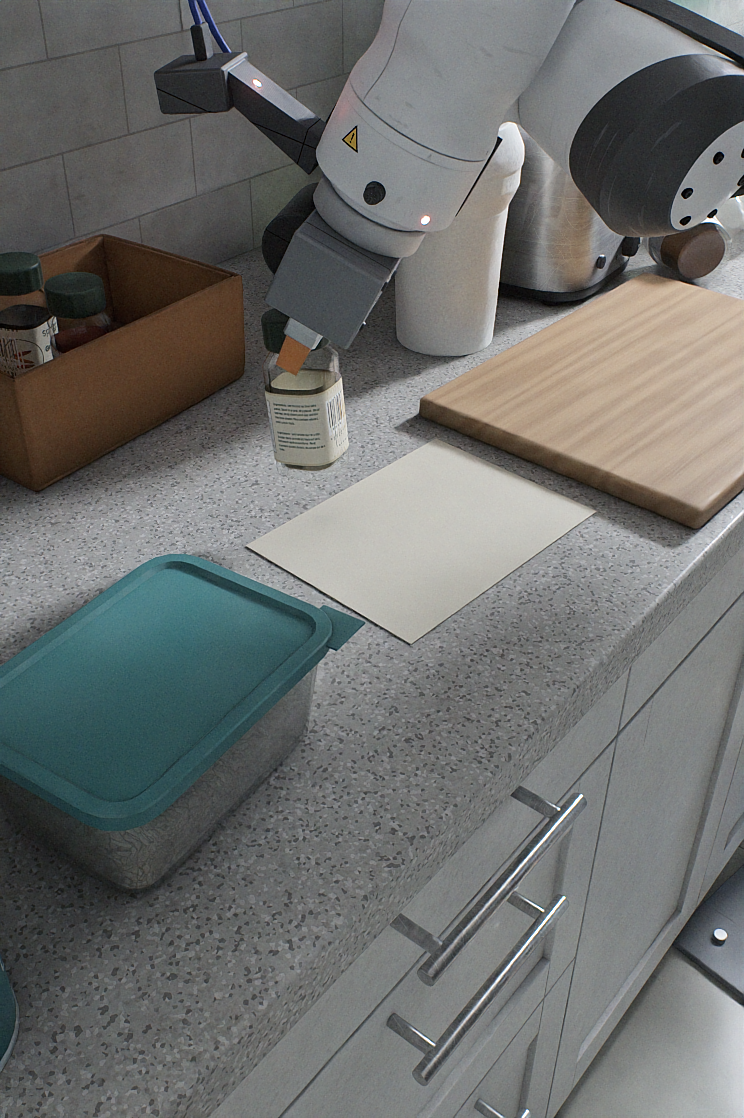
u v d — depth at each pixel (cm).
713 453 82.5
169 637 56.8
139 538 76.5
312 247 61.2
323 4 114.9
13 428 78.5
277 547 75.5
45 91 93.6
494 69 55.6
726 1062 141.6
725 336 99.0
